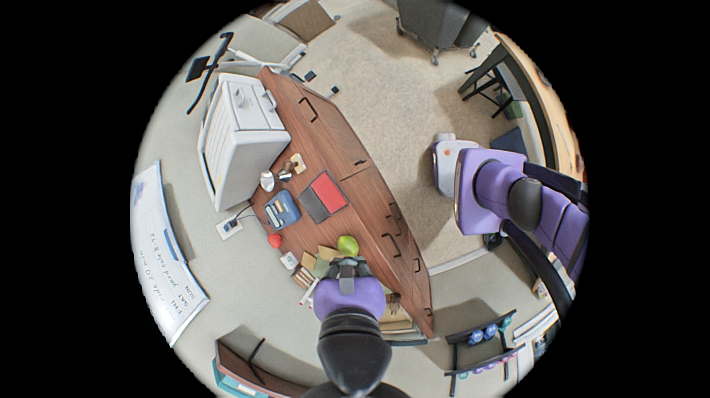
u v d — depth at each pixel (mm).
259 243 500
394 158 980
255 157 264
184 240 190
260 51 355
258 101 232
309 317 529
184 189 215
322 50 626
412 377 413
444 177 710
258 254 475
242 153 208
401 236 751
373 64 655
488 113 550
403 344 688
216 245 318
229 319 231
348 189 421
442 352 489
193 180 260
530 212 109
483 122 610
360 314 99
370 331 82
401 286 446
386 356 53
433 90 647
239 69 390
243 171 271
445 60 453
